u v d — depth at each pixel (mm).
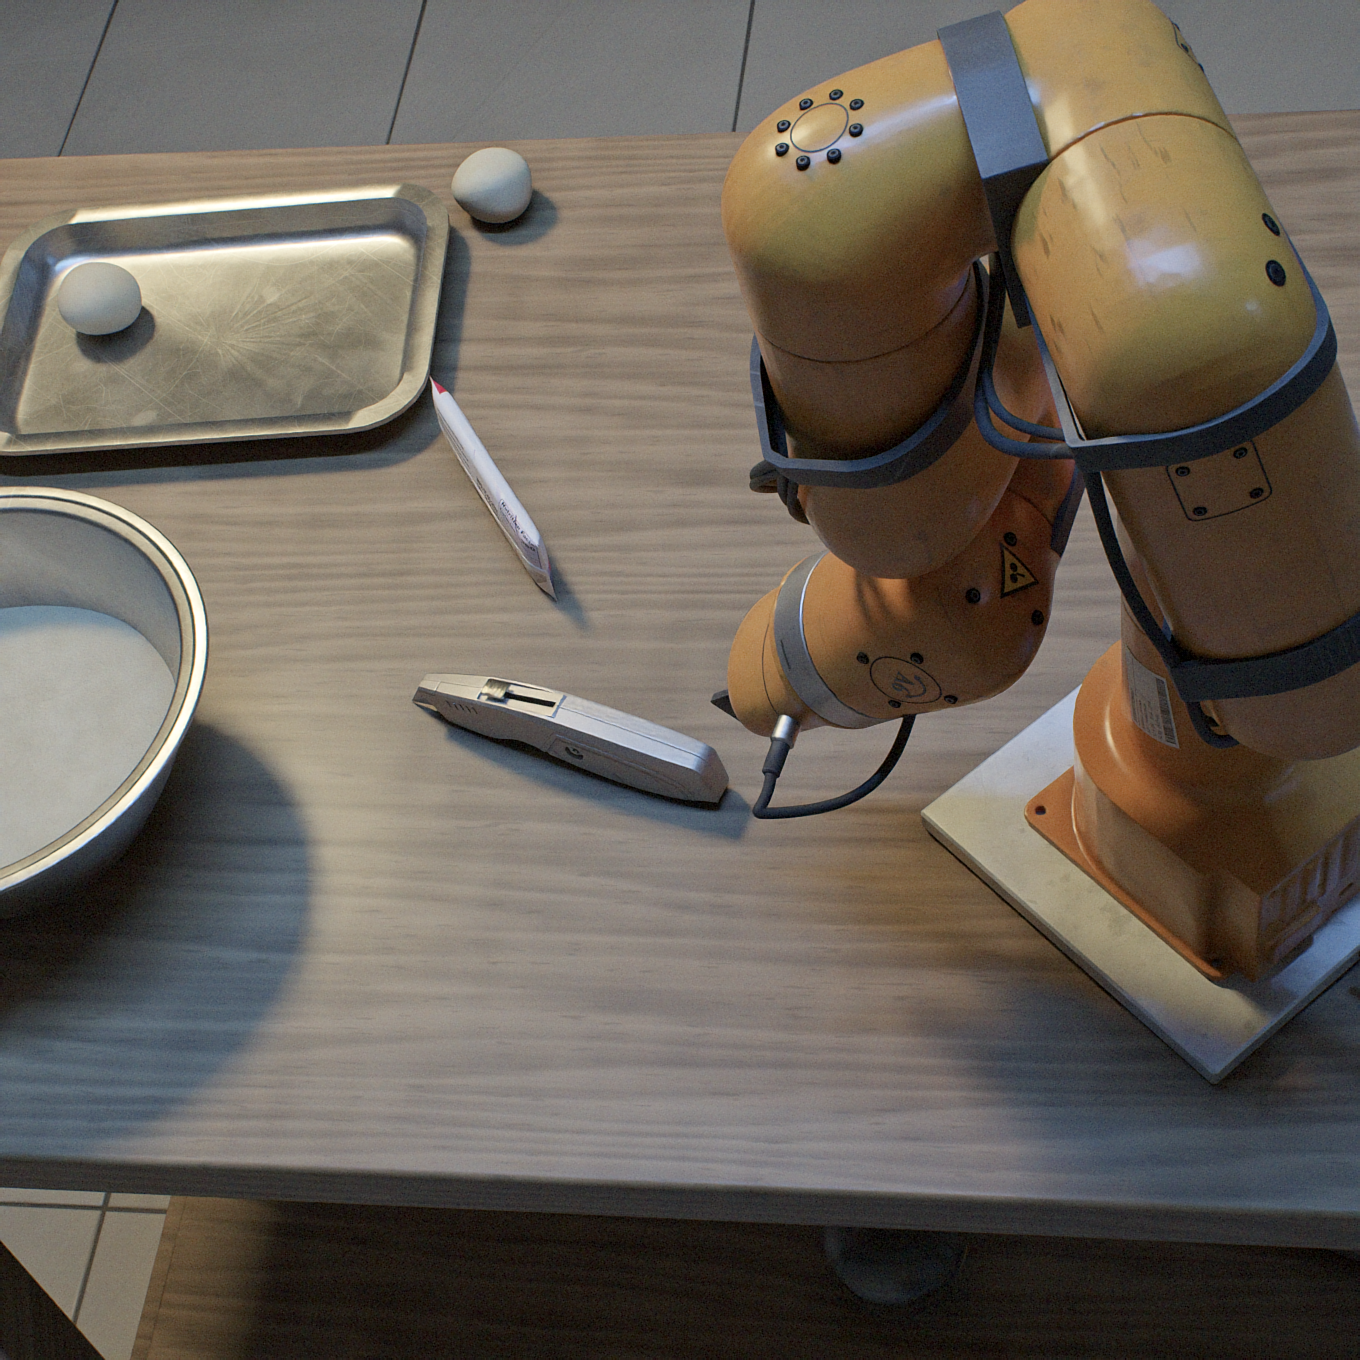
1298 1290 1665
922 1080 1131
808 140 805
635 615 1316
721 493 1357
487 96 2888
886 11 2873
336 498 1397
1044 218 771
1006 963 1160
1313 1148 1084
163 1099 1184
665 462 1377
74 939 1247
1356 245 1396
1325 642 841
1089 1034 1132
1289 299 743
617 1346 1713
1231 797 1087
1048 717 1221
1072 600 1279
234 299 1505
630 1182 1124
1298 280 750
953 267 824
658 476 1371
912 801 1221
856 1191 1105
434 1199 1159
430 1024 1187
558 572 1341
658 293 1456
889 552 917
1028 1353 1667
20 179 1604
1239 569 806
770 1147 1123
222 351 1480
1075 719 1127
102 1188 1194
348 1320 1753
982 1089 1124
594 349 1436
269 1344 1752
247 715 1315
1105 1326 1670
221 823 1276
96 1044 1208
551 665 1304
